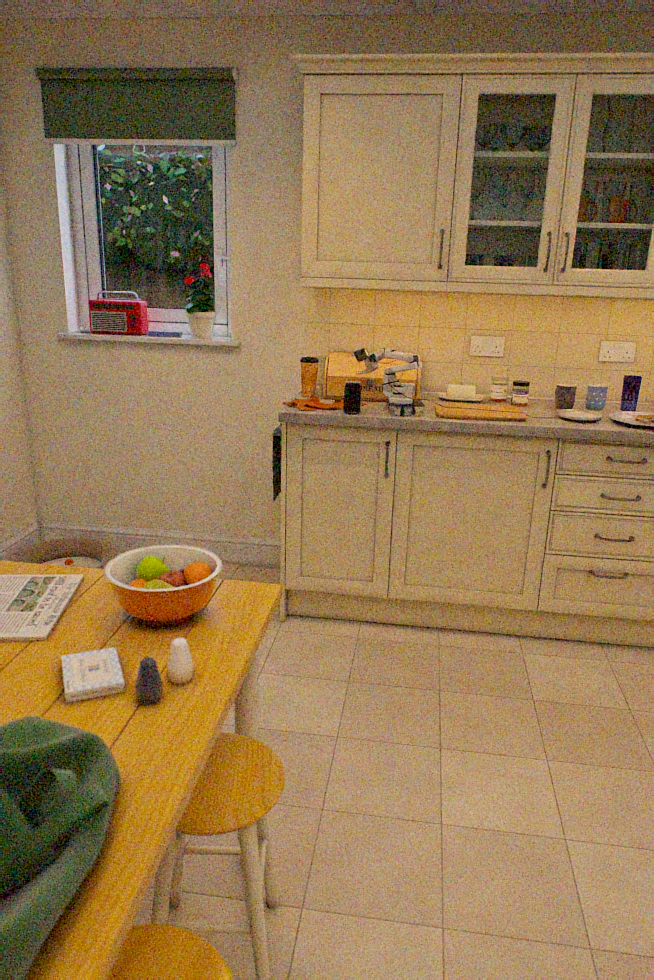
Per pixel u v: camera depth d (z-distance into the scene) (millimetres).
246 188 3125
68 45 3052
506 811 2037
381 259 2838
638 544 2766
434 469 2794
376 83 2651
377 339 3232
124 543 3701
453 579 2919
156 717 1168
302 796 2071
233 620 1490
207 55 2991
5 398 3388
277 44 2943
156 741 1110
